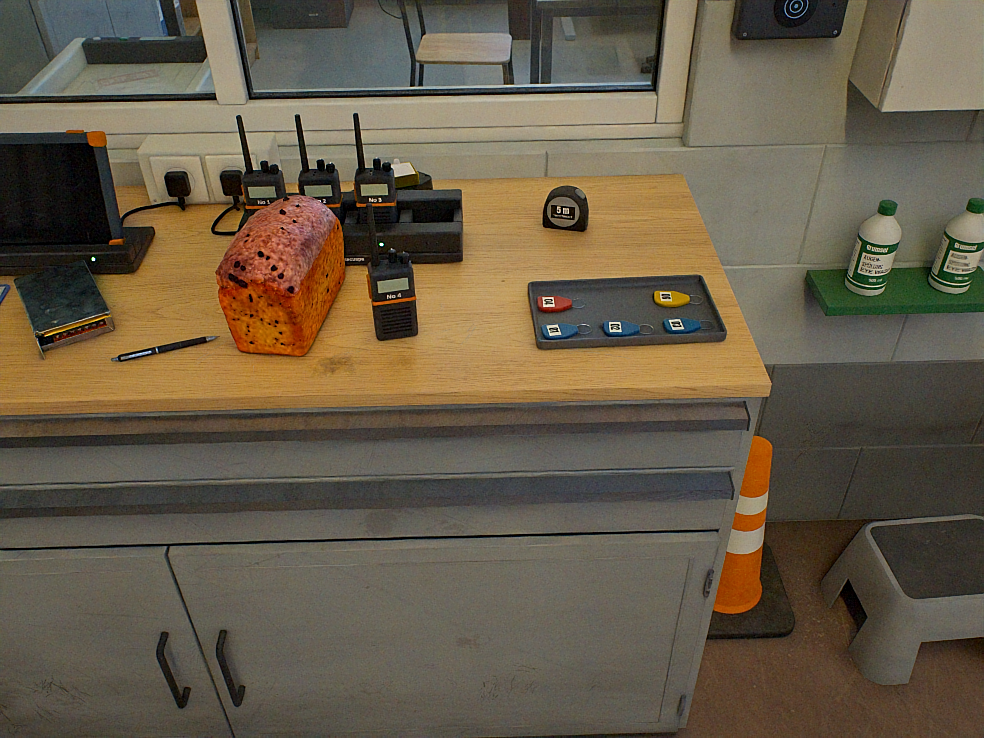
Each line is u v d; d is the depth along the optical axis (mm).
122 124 1562
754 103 1523
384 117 1564
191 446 1178
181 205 1495
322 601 1389
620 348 1193
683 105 1564
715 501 1269
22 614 1391
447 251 1350
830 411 1972
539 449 1197
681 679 1550
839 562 1965
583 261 1369
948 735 1759
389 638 1455
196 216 1496
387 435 1131
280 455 1192
